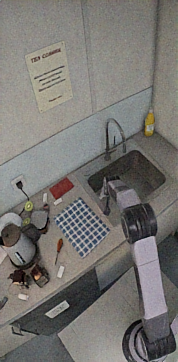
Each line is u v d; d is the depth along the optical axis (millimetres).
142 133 1669
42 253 1183
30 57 892
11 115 1015
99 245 1179
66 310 1410
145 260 511
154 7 1060
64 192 1403
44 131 1190
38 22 813
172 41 1118
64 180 1461
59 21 859
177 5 953
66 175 1497
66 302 1291
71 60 1018
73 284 1154
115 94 1322
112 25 1010
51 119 1169
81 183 1439
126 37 1101
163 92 1399
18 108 1015
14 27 772
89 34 976
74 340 882
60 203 1367
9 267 1148
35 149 1220
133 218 501
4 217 1279
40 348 1625
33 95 1020
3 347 1340
